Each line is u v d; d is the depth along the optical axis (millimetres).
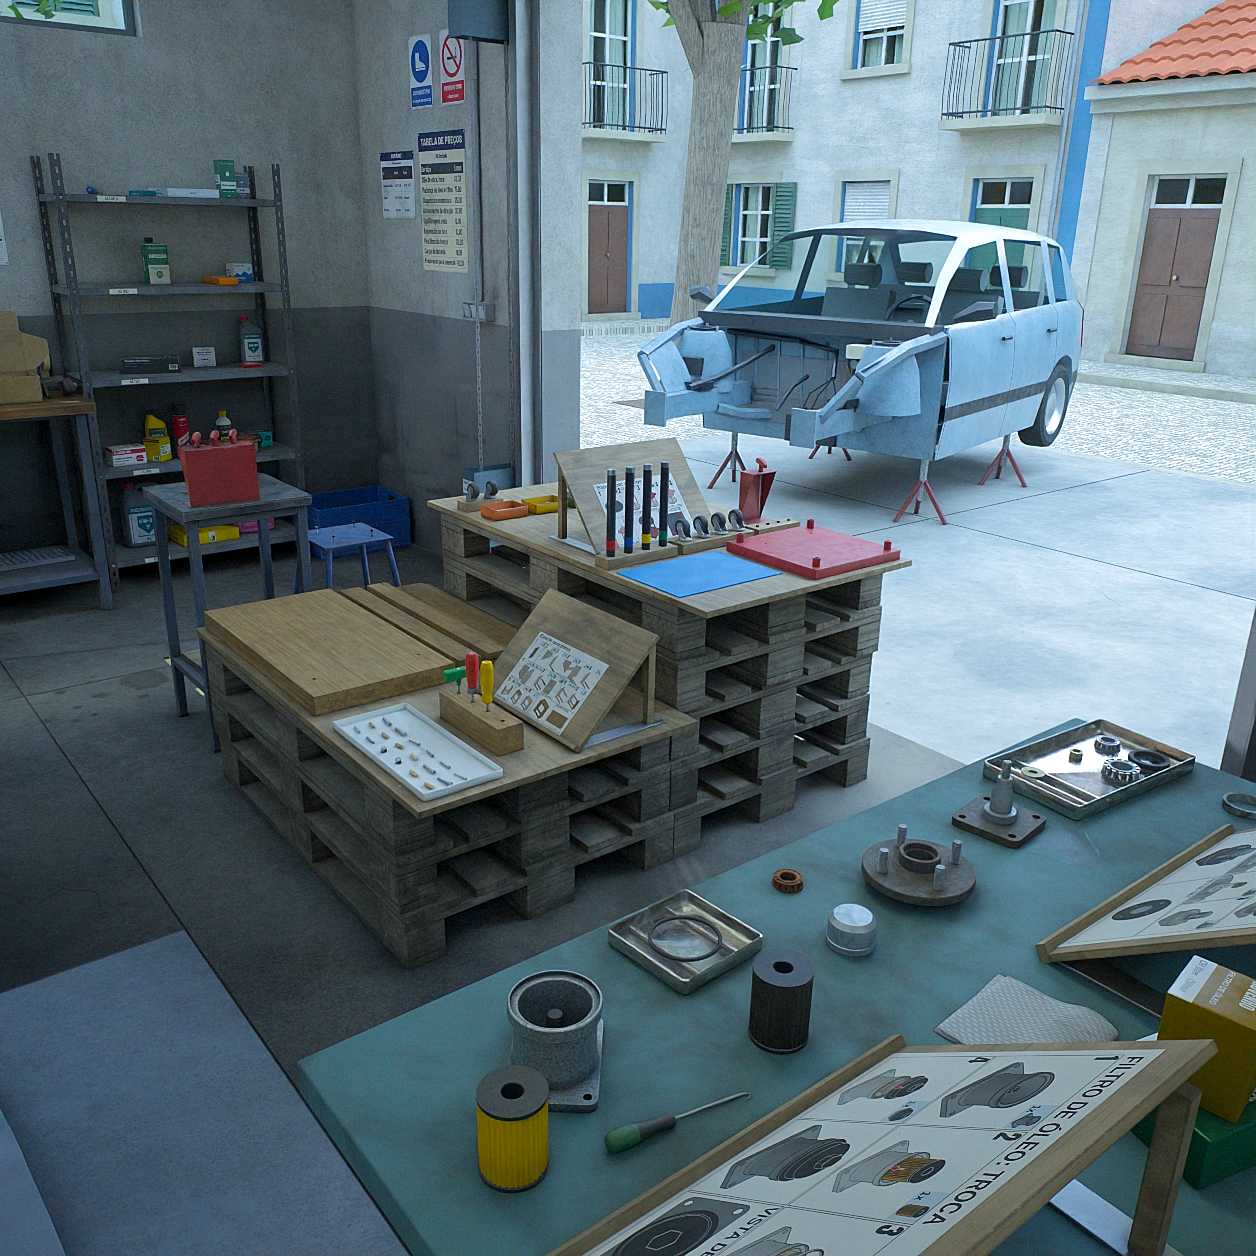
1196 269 14118
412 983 2530
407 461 5855
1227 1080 969
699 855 3068
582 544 3268
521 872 2741
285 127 5343
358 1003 2462
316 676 2907
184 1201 1959
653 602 2880
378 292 5741
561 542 3299
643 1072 1098
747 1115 1047
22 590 4643
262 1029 2377
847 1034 1155
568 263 4661
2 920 2726
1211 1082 979
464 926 2738
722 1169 964
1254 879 1264
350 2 5369
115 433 5252
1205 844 1495
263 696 2992
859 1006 1197
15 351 4595
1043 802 1622
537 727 2735
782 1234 793
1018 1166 764
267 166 5342
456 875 2707
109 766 3498
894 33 16881
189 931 2698
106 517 4997
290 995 2483
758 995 1120
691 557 3164
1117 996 1221
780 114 18689
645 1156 999
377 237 5634
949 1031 1156
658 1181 973
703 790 3164
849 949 1276
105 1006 2437
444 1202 948
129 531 5269
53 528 5199
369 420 6027
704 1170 966
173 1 4907
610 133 18582
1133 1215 949
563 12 4334
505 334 4893
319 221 5567
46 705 3923
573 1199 954
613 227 19863
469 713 2681
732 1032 1155
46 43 4663
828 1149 921
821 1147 931
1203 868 1399
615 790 2852
